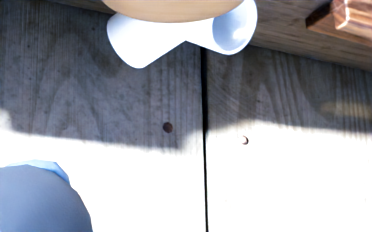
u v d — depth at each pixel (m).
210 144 0.663
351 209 0.705
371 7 0.630
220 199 0.652
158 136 0.644
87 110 0.624
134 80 0.649
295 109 0.709
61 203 0.128
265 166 0.679
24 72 0.610
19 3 0.624
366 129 0.738
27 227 0.125
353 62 0.732
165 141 0.645
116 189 0.616
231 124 0.676
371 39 0.669
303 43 0.698
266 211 0.667
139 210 0.619
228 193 0.657
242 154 0.673
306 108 0.714
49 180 0.131
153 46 0.594
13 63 0.608
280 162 0.687
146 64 0.613
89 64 0.636
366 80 0.754
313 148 0.706
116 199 0.614
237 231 0.651
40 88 0.612
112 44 0.601
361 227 0.705
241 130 0.679
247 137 0.680
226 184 0.658
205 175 0.660
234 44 0.573
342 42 0.697
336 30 0.655
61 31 0.633
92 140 0.619
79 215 0.130
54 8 0.636
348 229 0.698
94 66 0.637
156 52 0.600
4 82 0.601
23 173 0.131
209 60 0.685
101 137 0.623
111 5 0.485
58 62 0.625
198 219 0.639
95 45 0.642
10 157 0.587
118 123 0.632
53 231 0.126
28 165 0.135
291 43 0.698
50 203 0.127
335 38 0.691
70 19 0.639
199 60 0.680
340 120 0.727
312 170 0.699
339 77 0.741
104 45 0.646
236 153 0.671
